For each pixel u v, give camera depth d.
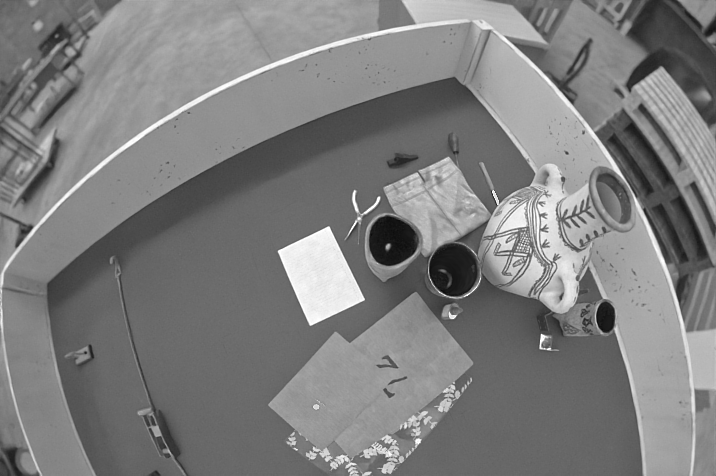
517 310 0.637
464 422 0.563
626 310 0.556
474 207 0.705
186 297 0.659
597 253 0.627
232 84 0.548
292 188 0.740
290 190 0.739
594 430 0.517
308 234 0.703
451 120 0.801
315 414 0.576
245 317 0.645
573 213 0.356
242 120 0.665
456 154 0.748
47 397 0.460
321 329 0.637
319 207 0.723
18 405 0.305
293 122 0.769
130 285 0.668
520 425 0.550
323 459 0.543
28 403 0.356
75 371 0.577
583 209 0.331
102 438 0.514
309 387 0.596
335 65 0.634
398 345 0.621
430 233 0.689
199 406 0.577
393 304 0.651
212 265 0.684
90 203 0.565
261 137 0.762
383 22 1.623
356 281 0.668
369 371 0.604
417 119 0.801
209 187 0.750
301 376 0.602
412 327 0.633
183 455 0.529
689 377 0.316
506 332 0.623
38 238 0.490
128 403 0.564
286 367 0.611
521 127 0.731
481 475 0.514
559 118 0.574
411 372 0.603
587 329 0.483
